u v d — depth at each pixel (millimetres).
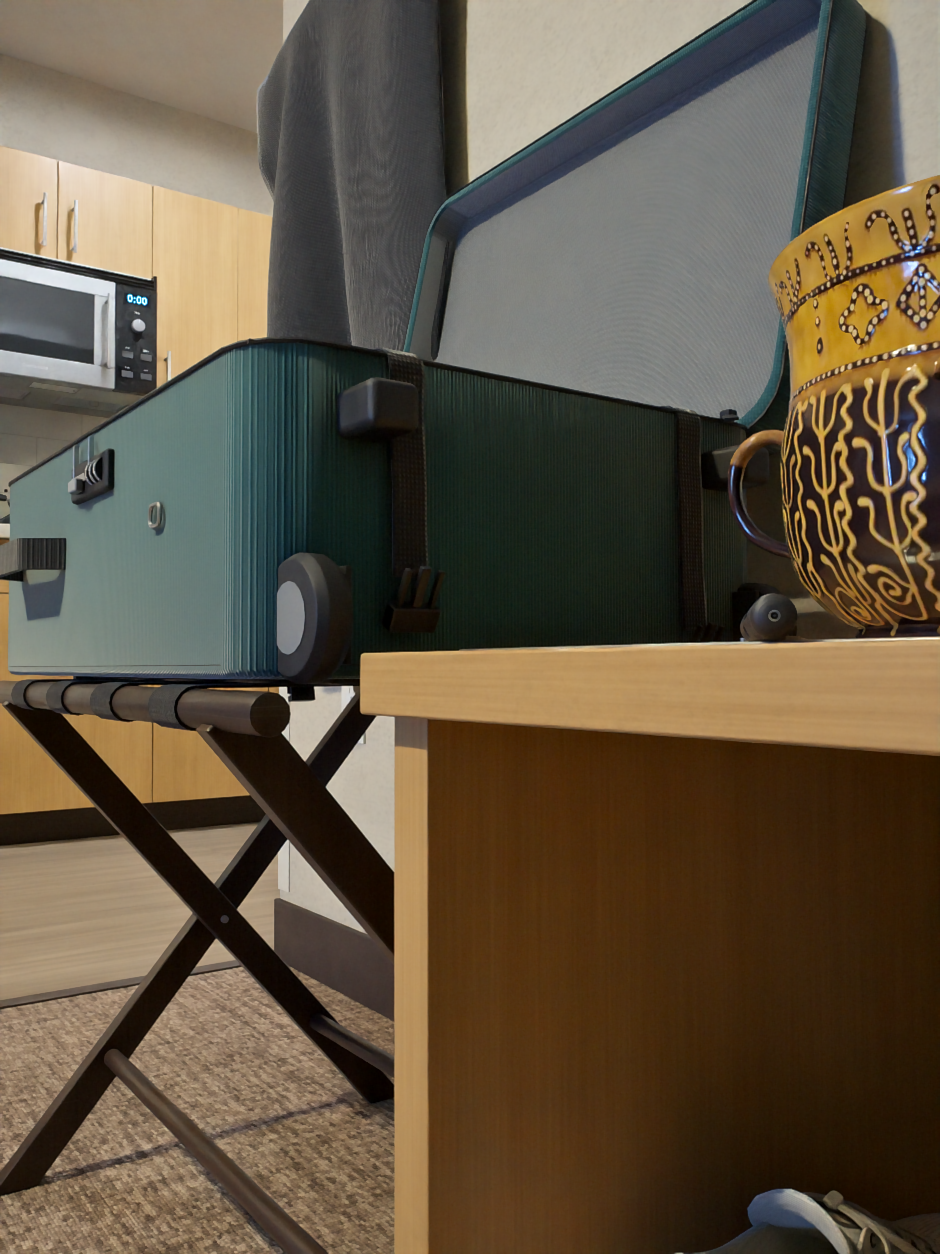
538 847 560
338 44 1533
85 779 1056
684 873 623
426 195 1407
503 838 547
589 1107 575
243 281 3711
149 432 707
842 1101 701
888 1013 734
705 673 355
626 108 1116
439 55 1408
